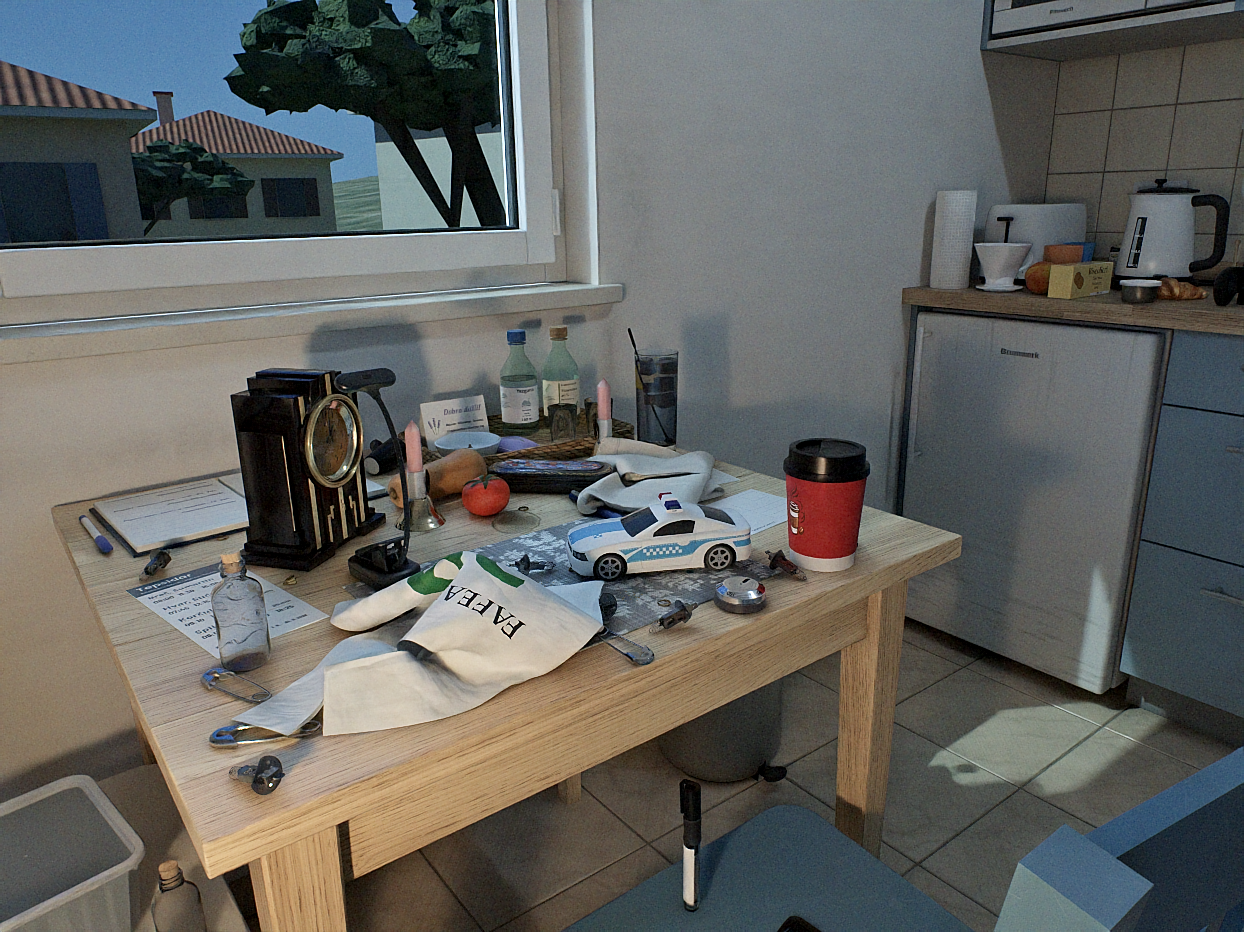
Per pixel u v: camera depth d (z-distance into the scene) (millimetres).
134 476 1214
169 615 833
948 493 2183
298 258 1359
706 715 1700
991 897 1468
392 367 1407
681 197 1687
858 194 1992
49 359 1101
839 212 1966
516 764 740
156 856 939
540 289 1552
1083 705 2013
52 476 1155
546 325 1565
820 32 1813
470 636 683
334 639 783
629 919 845
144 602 861
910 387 2246
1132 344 1779
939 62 2063
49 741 1222
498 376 1529
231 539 1023
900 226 2107
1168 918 381
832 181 1931
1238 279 1703
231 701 689
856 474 870
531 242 1599
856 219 2006
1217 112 2104
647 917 847
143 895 886
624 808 1700
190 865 925
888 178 2042
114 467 1197
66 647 1209
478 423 1391
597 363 1651
